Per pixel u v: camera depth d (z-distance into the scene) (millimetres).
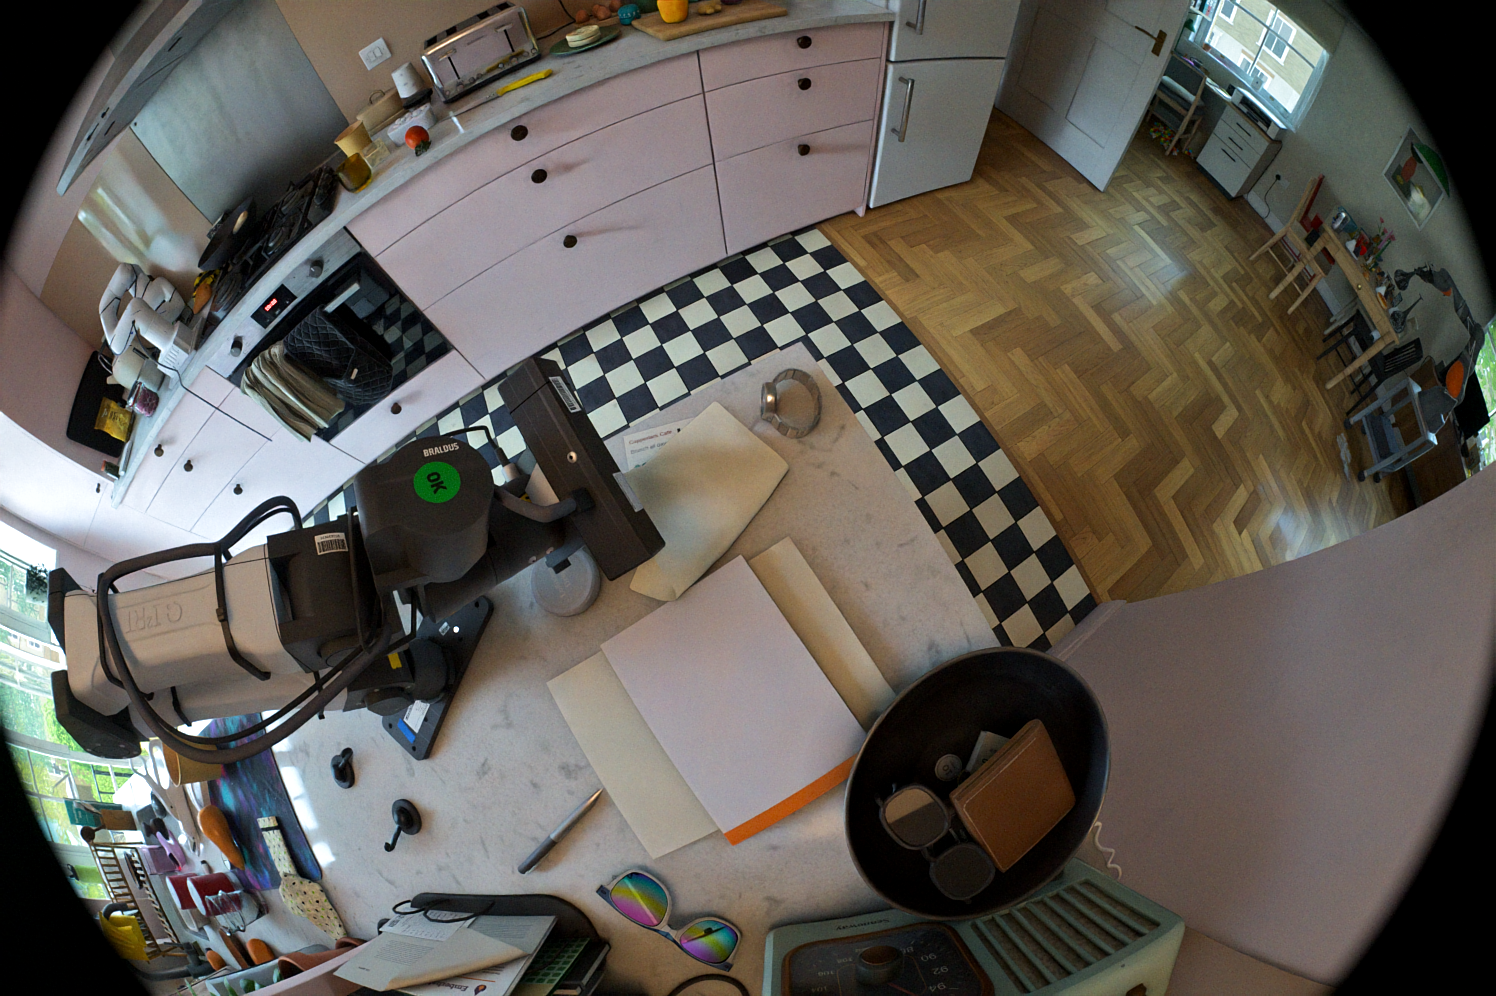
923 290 1589
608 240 1304
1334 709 190
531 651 417
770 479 438
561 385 248
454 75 774
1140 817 361
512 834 359
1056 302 1550
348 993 164
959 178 1706
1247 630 483
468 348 1360
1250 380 1392
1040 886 254
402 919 288
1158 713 530
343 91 754
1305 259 1136
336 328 920
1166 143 1990
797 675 380
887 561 421
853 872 334
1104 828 395
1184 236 1686
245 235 747
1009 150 1887
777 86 1045
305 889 291
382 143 761
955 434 1409
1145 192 1801
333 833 349
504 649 418
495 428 1535
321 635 179
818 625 401
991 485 1351
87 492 513
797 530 436
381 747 388
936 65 1103
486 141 828
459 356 1364
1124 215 1725
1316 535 1125
